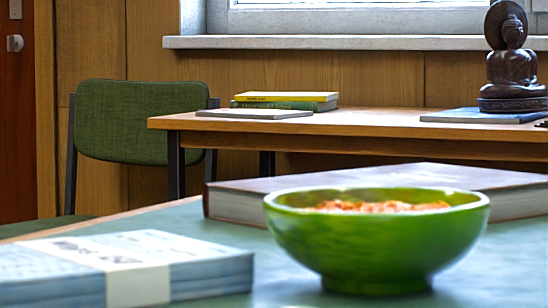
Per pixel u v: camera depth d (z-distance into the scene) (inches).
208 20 149.99
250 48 140.53
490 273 43.43
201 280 39.90
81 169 152.73
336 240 38.89
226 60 143.62
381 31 141.18
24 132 155.76
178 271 39.43
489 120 113.50
